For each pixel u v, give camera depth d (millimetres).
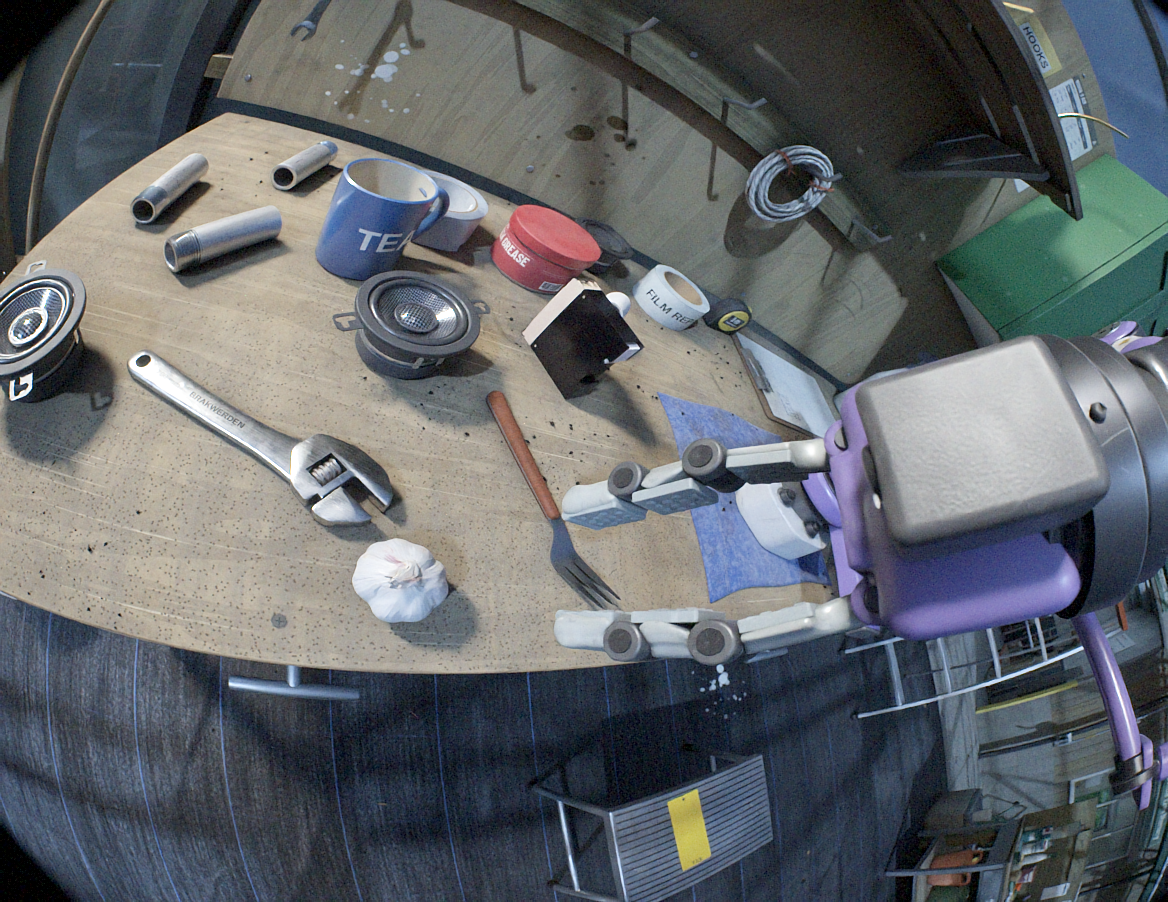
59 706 262
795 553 481
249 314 241
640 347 363
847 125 442
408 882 530
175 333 196
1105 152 325
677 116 445
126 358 166
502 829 753
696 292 636
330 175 350
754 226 629
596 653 288
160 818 283
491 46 322
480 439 324
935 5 170
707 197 575
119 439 151
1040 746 2420
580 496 144
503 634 256
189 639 140
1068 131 326
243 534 187
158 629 130
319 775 609
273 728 612
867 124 435
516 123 435
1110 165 328
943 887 1066
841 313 832
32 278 85
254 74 250
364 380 283
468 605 253
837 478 88
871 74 353
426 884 548
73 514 116
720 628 97
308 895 368
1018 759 2541
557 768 943
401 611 198
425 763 770
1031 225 512
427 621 232
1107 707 144
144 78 558
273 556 193
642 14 287
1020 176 342
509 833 754
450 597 249
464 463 305
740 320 710
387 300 277
